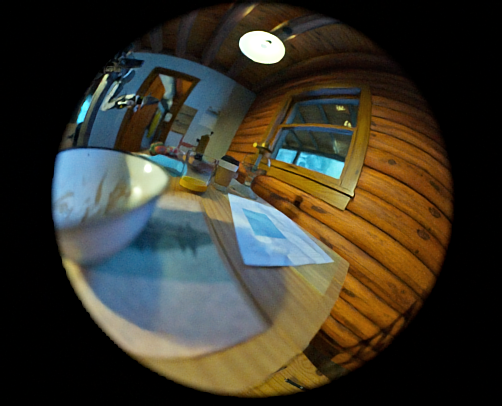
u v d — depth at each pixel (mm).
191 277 69
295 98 1049
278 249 172
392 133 277
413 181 188
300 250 191
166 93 1740
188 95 1223
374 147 414
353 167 502
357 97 477
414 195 184
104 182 60
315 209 682
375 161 402
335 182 644
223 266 97
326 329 311
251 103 1836
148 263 56
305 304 81
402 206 255
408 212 218
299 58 645
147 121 1494
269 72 1157
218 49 637
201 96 1348
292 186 866
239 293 75
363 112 408
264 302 76
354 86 398
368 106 360
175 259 77
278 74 1035
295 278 121
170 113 2661
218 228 165
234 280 91
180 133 1493
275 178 1017
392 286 160
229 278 86
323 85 655
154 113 1697
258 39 248
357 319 215
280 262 139
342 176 609
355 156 492
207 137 490
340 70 461
